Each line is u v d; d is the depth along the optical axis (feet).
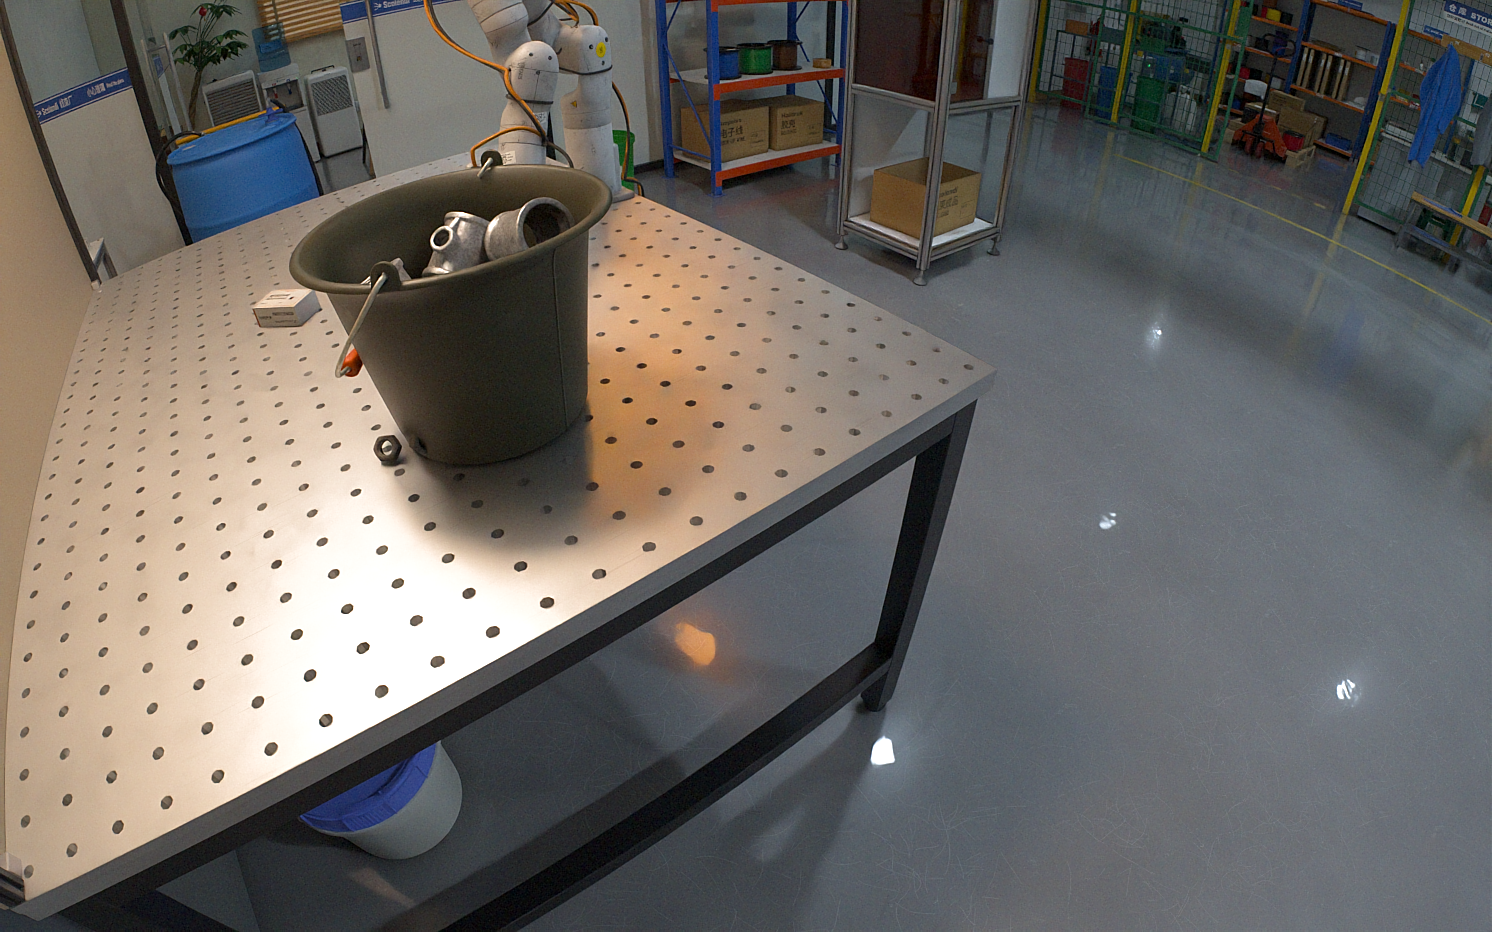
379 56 8.835
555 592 1.856
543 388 2.179
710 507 2.107
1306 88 19.977
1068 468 6.170
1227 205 12.867
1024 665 4.562
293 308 3.058
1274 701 4.081
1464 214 10.870
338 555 1.950
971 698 4.388
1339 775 3.528
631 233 3.802
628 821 3.125
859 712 4.356
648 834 3.073
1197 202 12.799
